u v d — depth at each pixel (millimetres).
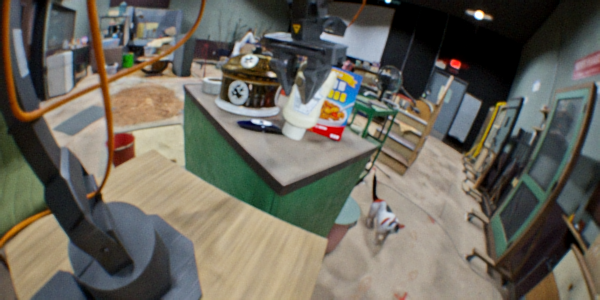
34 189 280
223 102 579
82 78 2661
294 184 362
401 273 1072
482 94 4243
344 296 885
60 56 1349
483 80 4110
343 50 249
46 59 1087
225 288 202
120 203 170
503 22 2508
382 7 5905
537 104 1657
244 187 458
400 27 5711
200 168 713
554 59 976
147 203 271
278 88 614
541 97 1513
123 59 3932
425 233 1492
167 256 194
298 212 463
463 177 3182
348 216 1045
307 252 293
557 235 483
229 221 306
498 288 835
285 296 216
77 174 87
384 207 1324
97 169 1045
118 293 92
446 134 5419
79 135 1229
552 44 959
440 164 3422
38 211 265
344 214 1051
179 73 4094
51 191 53
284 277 243
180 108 2503
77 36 2294
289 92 358
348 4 6849
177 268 194
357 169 628
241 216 324
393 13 5692
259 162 381
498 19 2580
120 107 2009
